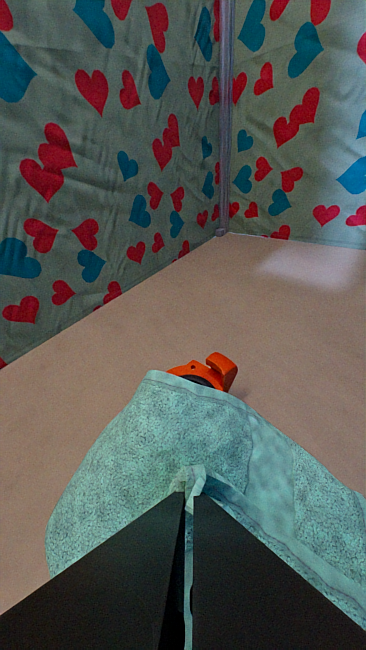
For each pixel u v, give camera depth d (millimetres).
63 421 230
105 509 128
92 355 301
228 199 538
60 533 129
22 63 217
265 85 382
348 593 111
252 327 299
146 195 380
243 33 364
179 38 323
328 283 353
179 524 62
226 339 289
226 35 366
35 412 243
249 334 290
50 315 331
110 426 165
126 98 299
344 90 328
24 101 227
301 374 234
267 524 136
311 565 121
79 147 279
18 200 253
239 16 356
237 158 478
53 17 221
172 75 336
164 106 345
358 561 129
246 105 416
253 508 139
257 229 538
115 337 323
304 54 334
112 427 159
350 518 140
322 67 329
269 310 322
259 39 356
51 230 290
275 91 378
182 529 74
